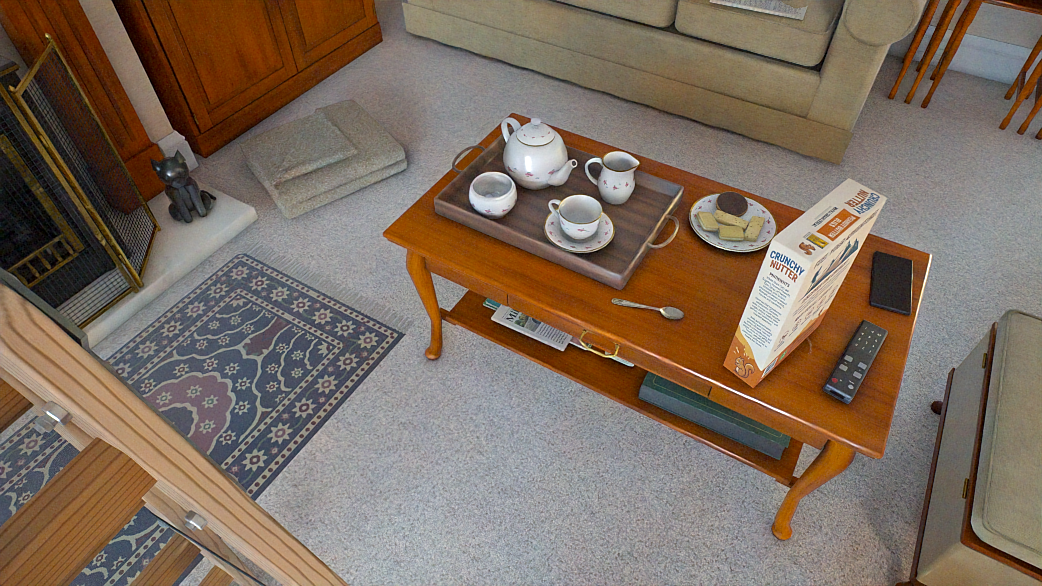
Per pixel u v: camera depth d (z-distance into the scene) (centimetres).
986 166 222.5
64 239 169.4
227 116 225.5
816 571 132.8
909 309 119.7
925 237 198.9
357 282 186.1
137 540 136.2
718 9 207.1
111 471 37.1
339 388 161.5
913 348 170.7
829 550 135.7
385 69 264.4
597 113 243.4
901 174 219.4
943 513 119.9
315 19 243.0
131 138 190.1
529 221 135.6
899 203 209.5
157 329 173.8
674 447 151.5
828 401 107.6
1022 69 241.7
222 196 203.6
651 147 229.3
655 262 128.9
